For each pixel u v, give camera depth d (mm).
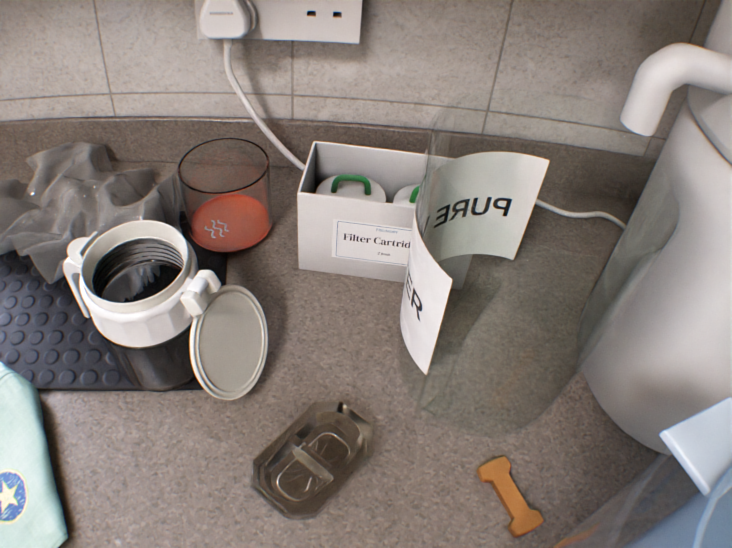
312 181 497
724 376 301
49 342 413
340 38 451
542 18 458
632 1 432
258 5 427
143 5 452
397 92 527
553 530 344
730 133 243
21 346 406
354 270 489
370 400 411
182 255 364
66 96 523
